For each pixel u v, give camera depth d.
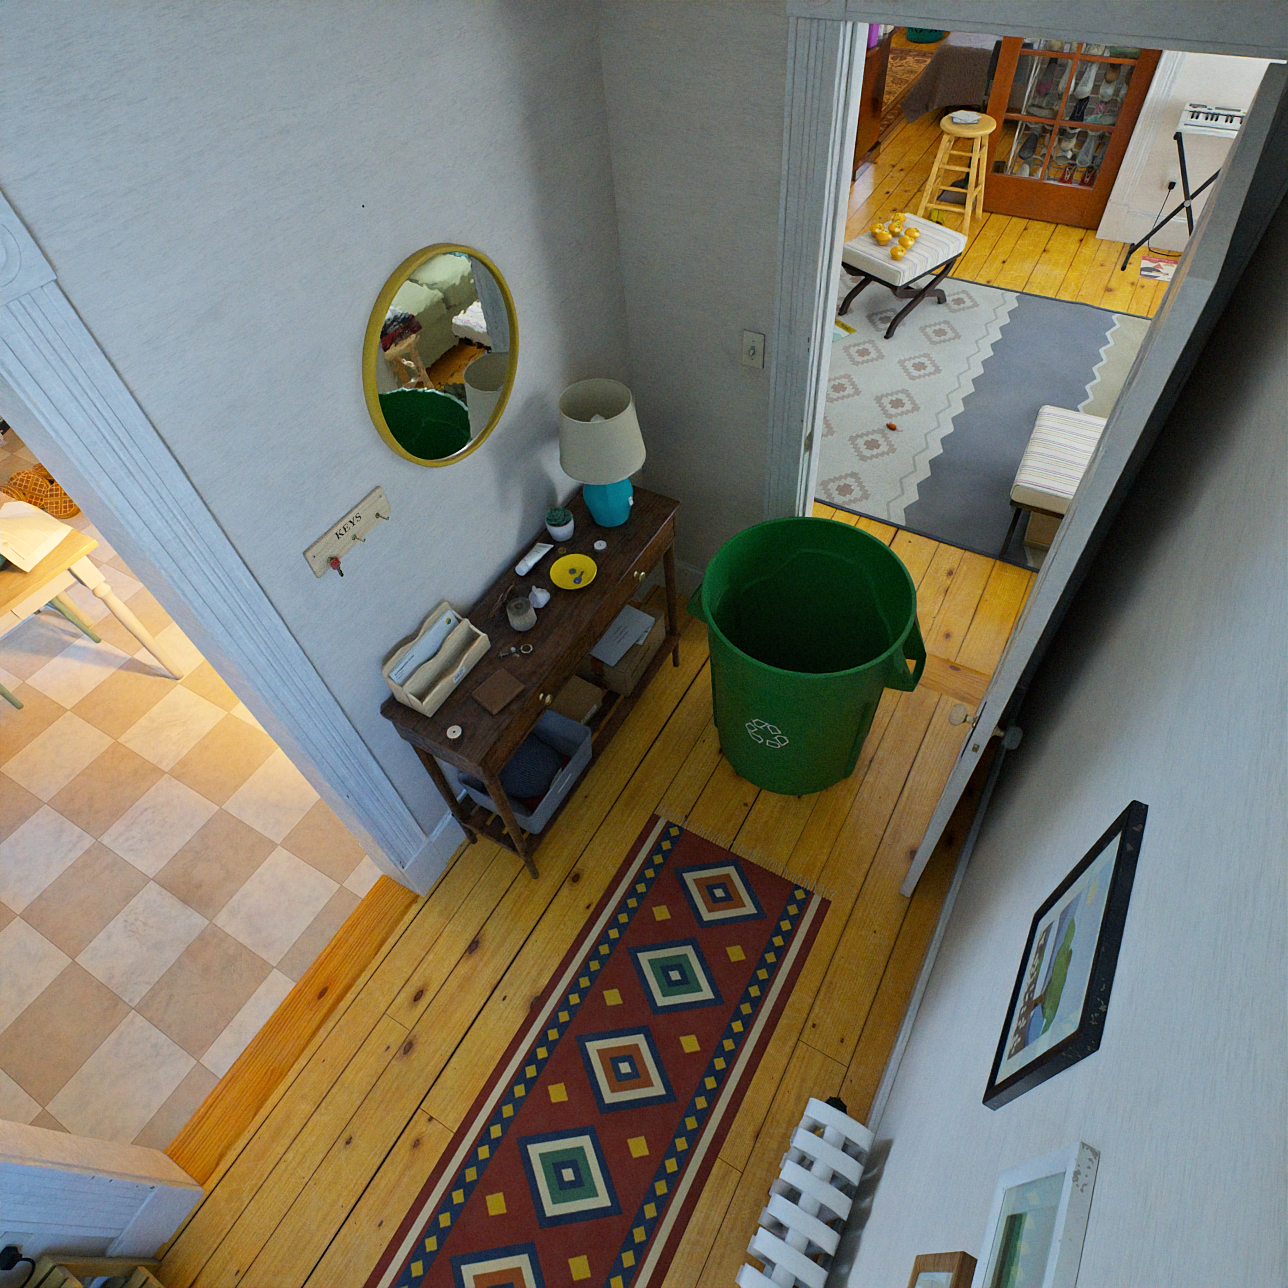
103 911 2.640
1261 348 1.162
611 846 2.690
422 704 2.018
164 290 1.257
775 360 2.313
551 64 1.827
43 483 3.922
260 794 2.887
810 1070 2.233
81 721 3.136
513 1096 2.229
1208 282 0.956
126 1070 2.331
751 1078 2.227
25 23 1.002
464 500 2.112
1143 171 4.765
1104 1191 0.566
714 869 2.615
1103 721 1.229
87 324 1.178
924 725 2.917
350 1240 2.048
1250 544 0.834
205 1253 2.048
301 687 1.798
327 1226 2.069
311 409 1.581
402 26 1.461
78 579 2.760
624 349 2.561
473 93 1.659
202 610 1.496
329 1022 2.383
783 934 2.470
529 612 2.171
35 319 1.106
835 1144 1.640
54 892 2.692
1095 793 1.088
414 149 1.578
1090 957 0.777
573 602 2.269
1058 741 1.596
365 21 1.395
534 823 2.442
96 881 2.708
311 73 1.343
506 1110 2.208
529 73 1.777
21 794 2.941
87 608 3.523
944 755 2.835
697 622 3.283
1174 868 0.681
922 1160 1.261
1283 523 0.756
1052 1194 0.630
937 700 2.981
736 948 2.451
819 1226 1.540
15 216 1.038
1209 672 0.800
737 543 2.495
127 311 1.220
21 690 3.250
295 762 2.056
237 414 1.442
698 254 2.219
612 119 2.066
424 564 2.059
